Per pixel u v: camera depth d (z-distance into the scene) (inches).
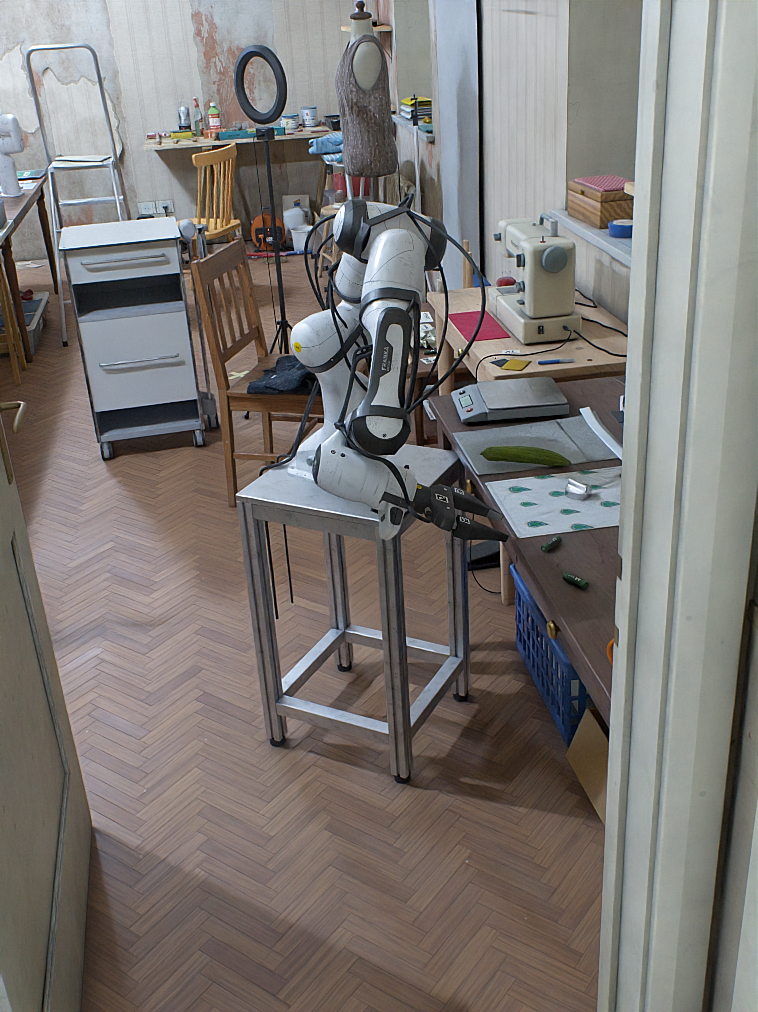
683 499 44.54
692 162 39.23
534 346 121.50
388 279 75.18
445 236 77.21
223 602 131.89
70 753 90.97
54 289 273.50
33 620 83.25
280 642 123.13
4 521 76.35
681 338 42.04
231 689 115.42
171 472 168.46
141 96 298.16
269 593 99.54
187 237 167.40
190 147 305.86
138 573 139.69
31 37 287.65
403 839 93.89
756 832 48.32
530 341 121.49
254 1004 79.53
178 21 291.74
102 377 167.67
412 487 75.36
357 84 187.03
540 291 119.17
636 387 46.07
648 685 50.43
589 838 92.75
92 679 118.59
